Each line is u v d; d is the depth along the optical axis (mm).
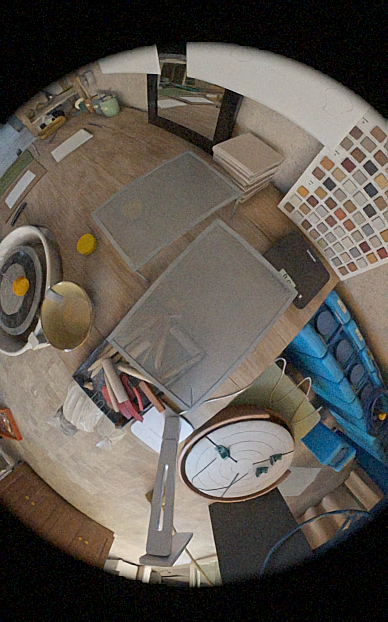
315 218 440
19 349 502
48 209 529
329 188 331
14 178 536
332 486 965
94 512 960
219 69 115
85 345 519
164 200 391
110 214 391
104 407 508
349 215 343
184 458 590
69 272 523
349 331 579
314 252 484
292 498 967
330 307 600
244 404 619
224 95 276
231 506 853
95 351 495
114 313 520
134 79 339
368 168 203
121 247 389
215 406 515
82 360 518
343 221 372
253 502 790
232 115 332
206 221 526
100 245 525
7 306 495
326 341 614
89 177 531
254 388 620
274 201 528
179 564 929
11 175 536
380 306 491
